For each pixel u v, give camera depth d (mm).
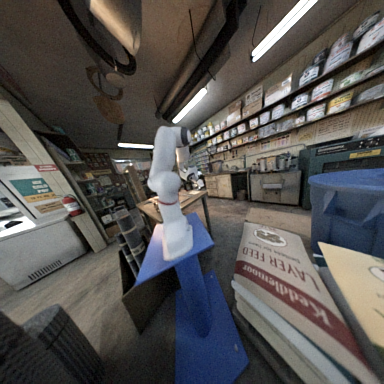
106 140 2905
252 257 561
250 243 647
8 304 1203
